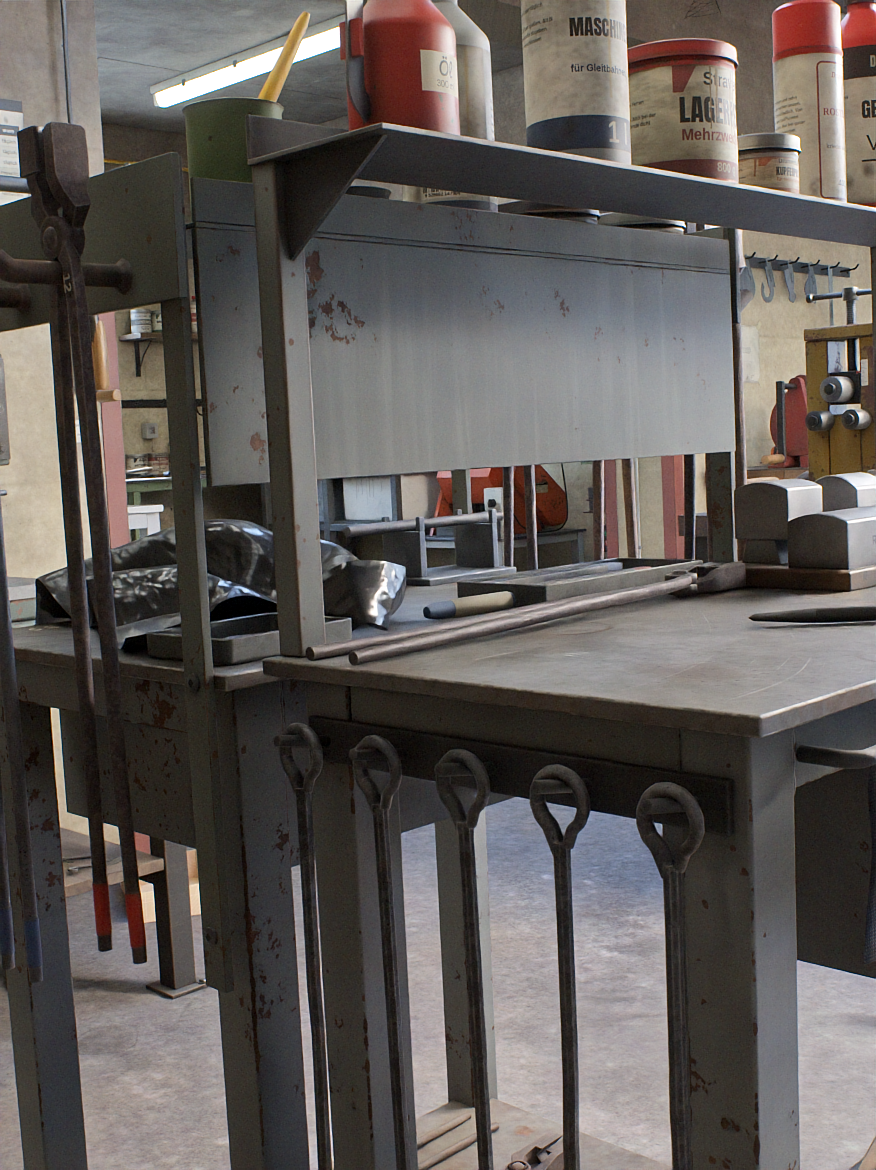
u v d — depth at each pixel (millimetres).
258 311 1005
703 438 1397
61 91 3207
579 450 1262
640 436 1325
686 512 1533
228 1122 1083
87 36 3248
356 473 1076
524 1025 2451
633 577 1367
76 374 958
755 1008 758
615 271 1290
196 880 3373
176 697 1075
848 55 1388
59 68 3201
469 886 854
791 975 782
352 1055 1000
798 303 5463
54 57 3191
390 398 1098
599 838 3572
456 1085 1733
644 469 5008
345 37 914
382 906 909
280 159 950
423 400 1124
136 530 6459
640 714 766
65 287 956
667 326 1349
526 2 1083
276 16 5348
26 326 1102
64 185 945
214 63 5927
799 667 849
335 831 987
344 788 976
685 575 1222
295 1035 1073
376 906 991
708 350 1398
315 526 988
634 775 790
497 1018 2487
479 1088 869
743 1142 770
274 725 1049
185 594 999
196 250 967
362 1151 1004
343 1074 1010
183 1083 2283
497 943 2860
